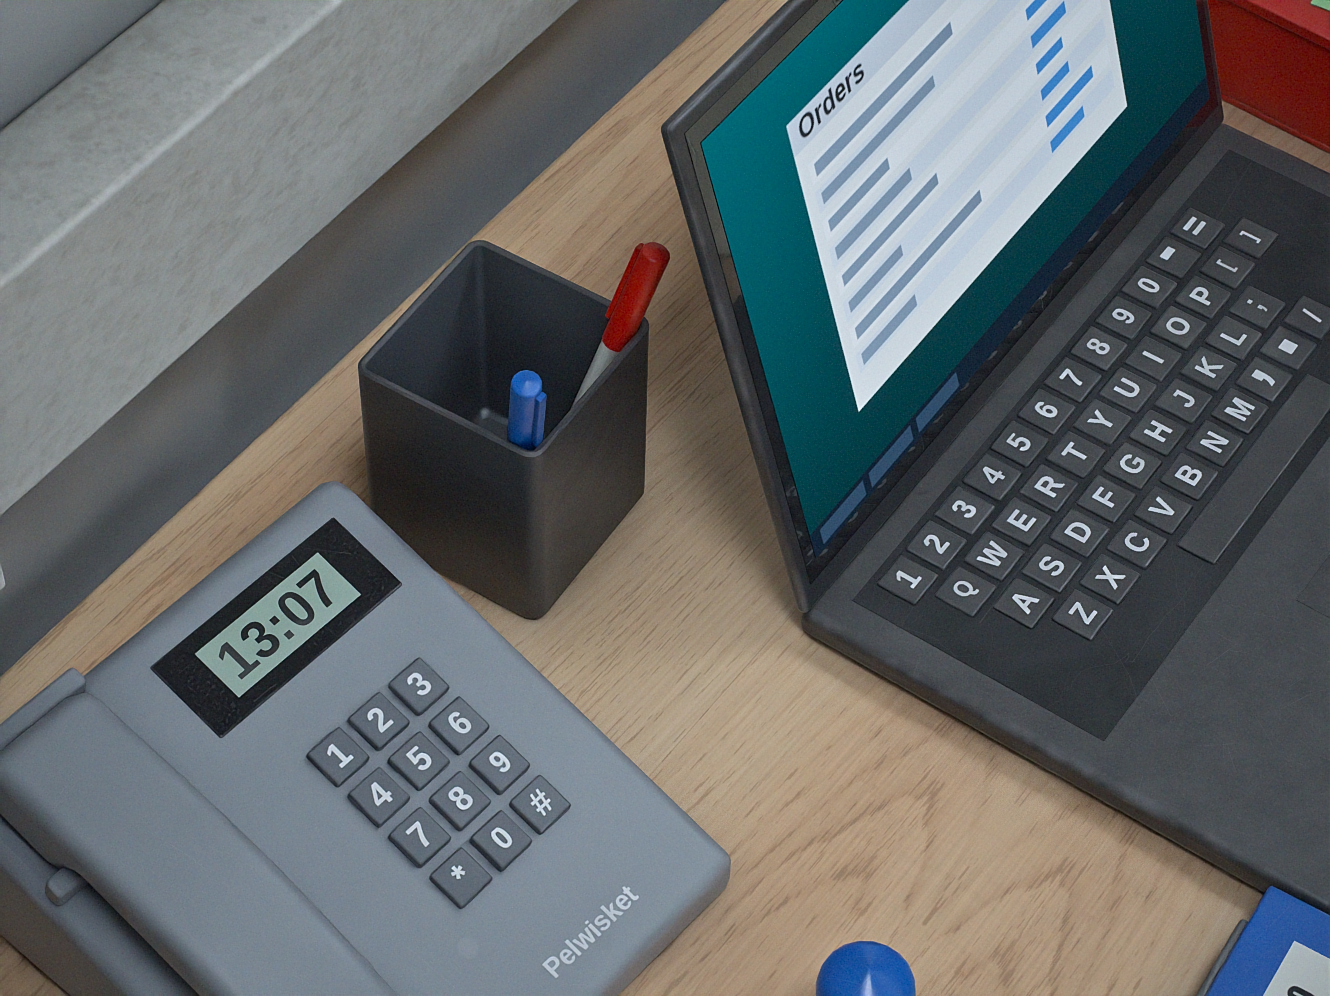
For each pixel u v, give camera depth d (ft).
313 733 3.459
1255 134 4.366
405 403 3.602
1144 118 4.111
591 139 4.329
